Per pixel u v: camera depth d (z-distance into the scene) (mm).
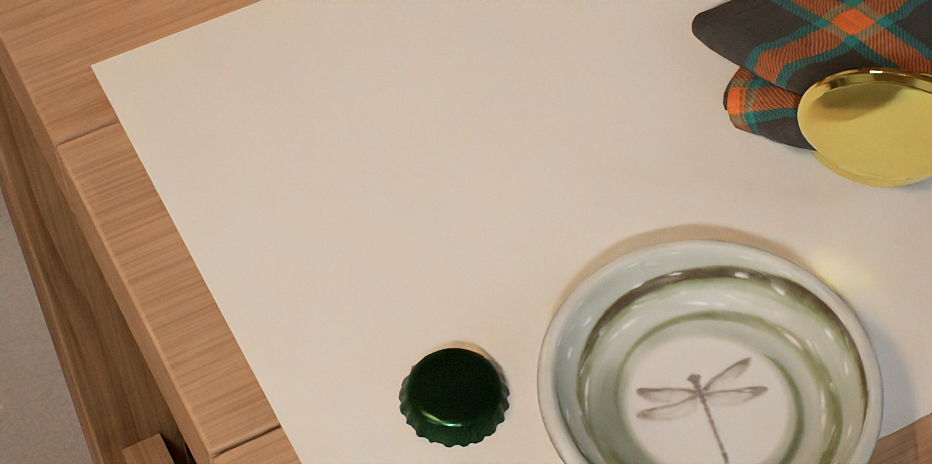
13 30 634
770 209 589
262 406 550
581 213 588
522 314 567
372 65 623
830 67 594
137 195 594
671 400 539
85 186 596
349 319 565
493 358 558
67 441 1480
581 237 583
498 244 581
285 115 611
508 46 628
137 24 636
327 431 543
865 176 589
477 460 538
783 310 551
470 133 607
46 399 1424
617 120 610
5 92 1026
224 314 566
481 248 581
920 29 608
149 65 623
